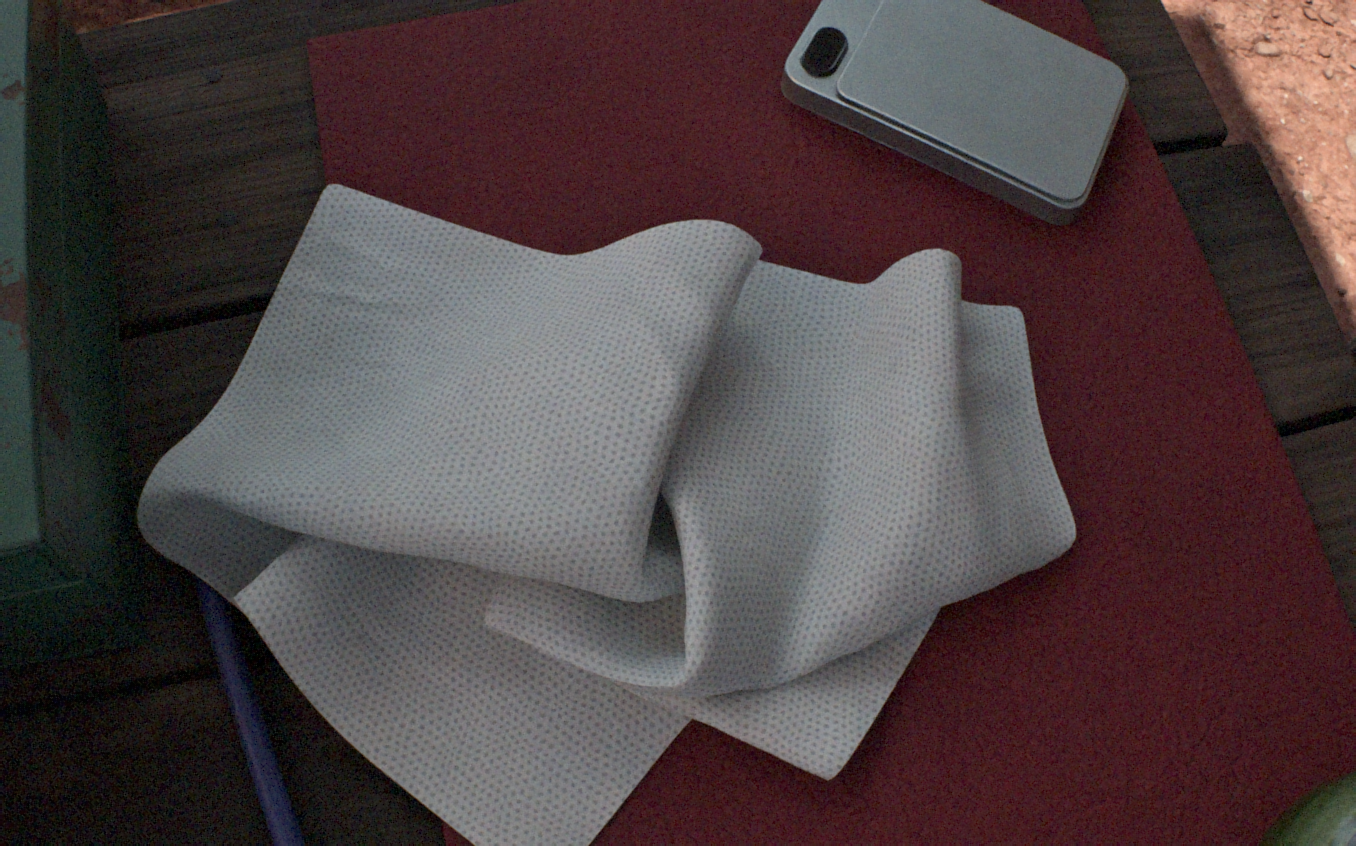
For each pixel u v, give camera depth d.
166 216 0.401
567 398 0.345
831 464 0.373
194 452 0.355
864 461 0.369
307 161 0.412
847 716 0.345
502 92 0.423
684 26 0.439
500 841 0.332
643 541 0.331
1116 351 0.402
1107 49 0.454
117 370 0.372
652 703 0.349
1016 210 0.420
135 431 0.373
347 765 0.340
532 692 0.347
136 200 0.403
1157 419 0.394
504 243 0.400
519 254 0.399
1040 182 0.408
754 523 0.349
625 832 0.336
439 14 0.438
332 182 0.406
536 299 0.384
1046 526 0.368
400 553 0.334
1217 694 0.361
